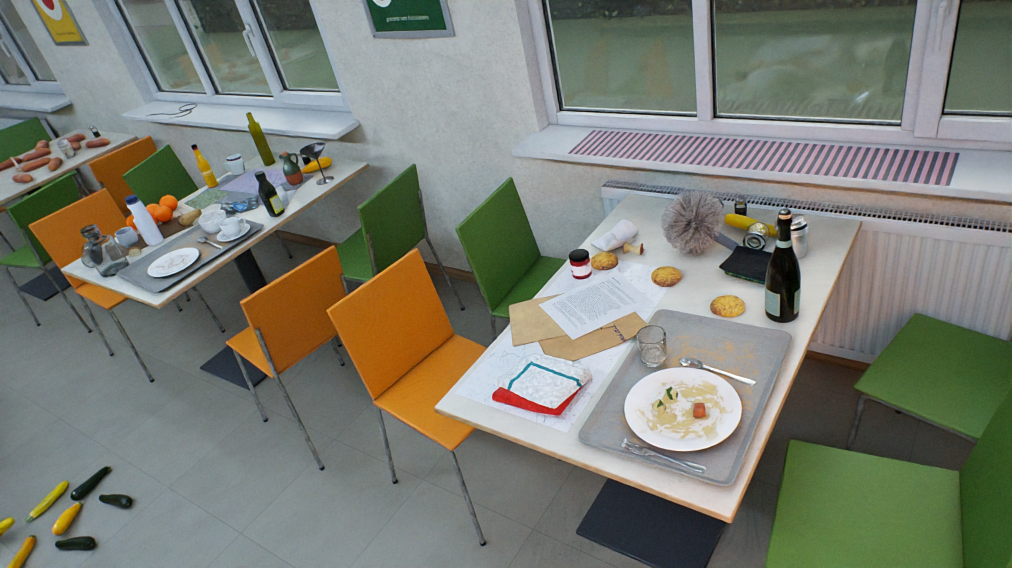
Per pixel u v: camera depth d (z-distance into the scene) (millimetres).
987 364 1936
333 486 2672
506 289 2676
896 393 1916
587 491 2414
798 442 1847
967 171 1961
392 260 3046
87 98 4973
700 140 2464
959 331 2058
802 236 2004
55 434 3302
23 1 4673
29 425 3404
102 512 2810
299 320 2539
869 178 2033
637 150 2501
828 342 2509
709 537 2158
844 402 2508
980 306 2126
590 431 1649
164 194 3889
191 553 2543
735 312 1886
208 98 4218
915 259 2155
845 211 2228
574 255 2160
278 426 3024
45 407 3504
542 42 2666
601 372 1817
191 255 2869
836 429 2418
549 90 2775
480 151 3081
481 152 3081
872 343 2416
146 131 4756
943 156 2050
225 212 3146
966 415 1812
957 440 2286
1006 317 2101
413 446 2761
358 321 2248
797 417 2495
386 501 2558
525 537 2312
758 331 1810
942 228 2056
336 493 2639
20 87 5715
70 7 4370
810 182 2127
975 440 1771
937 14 1883
